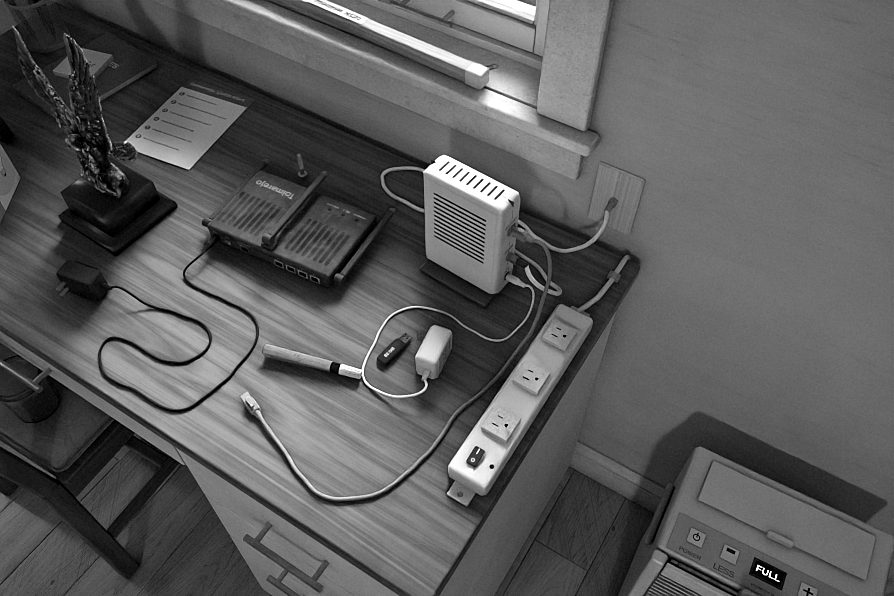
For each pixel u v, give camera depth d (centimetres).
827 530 118.5
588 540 168.9
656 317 128.1
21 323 110.6
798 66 85.8
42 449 129.2
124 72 142.7
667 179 106.8
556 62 101.1
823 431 125.2
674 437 149.7
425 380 102.7
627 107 102.1
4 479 169.5
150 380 105.2
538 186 121.8
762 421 131.8
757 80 89.5
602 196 115.0
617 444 163.2
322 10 119.9
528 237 102.2
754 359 122.3
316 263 113.2
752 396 128.7
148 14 147.4
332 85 132.2
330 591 115.9
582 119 105.4
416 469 97.8
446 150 127.7
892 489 125.8
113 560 153.8
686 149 101.6
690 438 147.0
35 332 109.7
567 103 104.9
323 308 112.6
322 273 112.3
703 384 133.6
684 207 108.6
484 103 110.7
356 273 116.5
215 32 139.8
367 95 129.0
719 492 122.0
